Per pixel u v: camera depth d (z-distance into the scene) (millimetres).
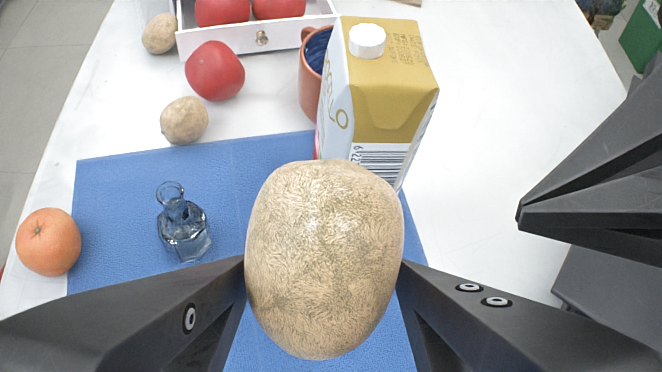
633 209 84
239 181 419
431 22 585
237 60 443
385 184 105
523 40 590
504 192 443
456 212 424
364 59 246
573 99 535
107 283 353
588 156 95
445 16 597
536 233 106
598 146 94
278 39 500
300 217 90
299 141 450
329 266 89
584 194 92
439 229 413
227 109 466
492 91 522
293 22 484
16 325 51
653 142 88
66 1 1680
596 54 601
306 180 95
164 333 66
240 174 423
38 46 1518
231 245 384
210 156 431
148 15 532
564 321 65
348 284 90
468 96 513
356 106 243
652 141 88
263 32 484
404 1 598
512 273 395
